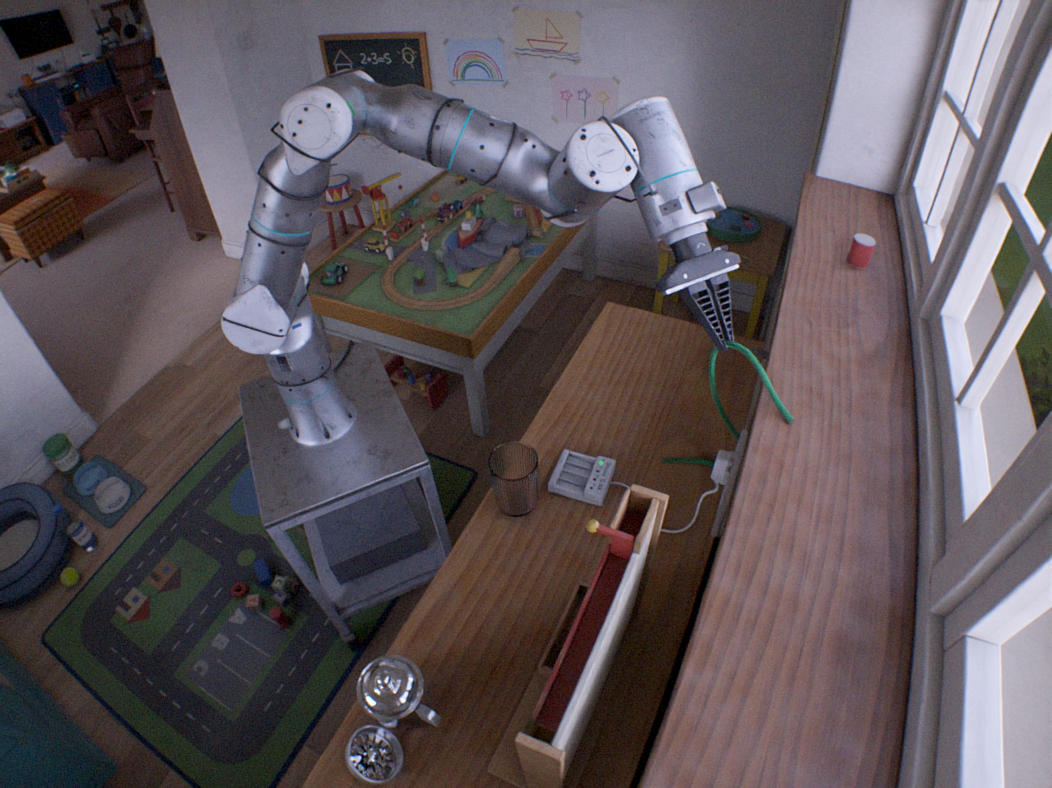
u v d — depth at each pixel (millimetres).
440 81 2505
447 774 690
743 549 615
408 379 2269
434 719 681
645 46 2037
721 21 1851
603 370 1238
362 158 3010
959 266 743
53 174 4883
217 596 1673
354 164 3062
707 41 1925
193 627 1593
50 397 1972
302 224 850
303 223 850
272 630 1598
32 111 5522
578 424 1130
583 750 700
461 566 917
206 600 1661
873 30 1041
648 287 2789
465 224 2206
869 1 1003
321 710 1433
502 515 986
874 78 1111
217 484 1993
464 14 2229
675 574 894
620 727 730
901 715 469
